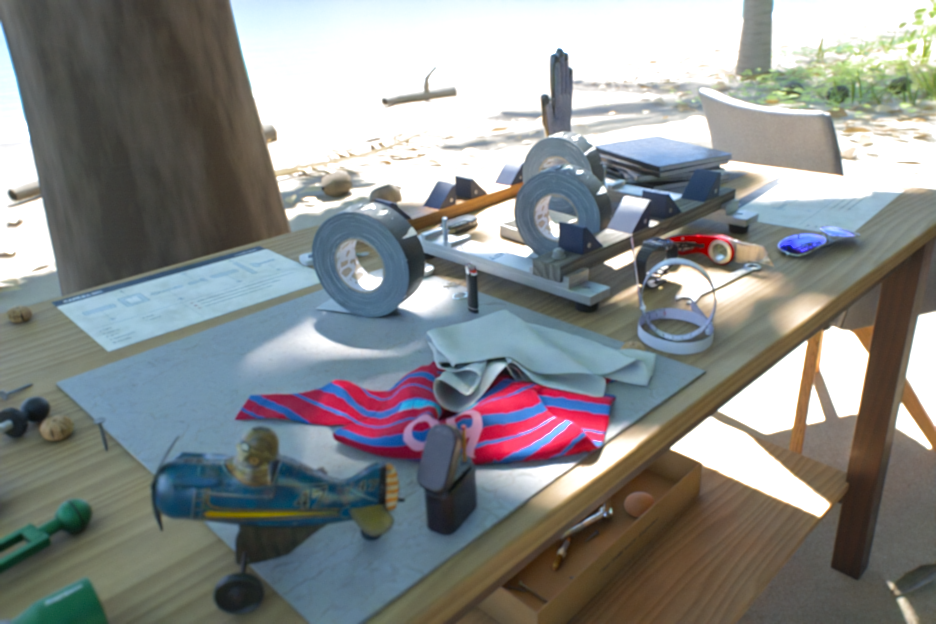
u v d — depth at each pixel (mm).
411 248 873
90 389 779
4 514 605
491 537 554
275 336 877
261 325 907
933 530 1696
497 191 1363
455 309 928
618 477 641
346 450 658
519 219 1077
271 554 531
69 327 930
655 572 1303
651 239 973
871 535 1546
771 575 1294
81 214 1651
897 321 1344
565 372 731
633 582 1284
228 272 1084
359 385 762
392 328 884
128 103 1563
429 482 534
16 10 1536
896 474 1880
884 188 1342
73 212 1660
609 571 1278
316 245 905
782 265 1027
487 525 562
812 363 1861
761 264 1034
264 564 536
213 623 492
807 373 1861
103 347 874
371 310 910
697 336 841
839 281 969
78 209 1647
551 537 682
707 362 785
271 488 500
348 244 914
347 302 920
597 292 896
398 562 531
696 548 1353
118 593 521
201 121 1647
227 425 705
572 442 630
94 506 608
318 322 908
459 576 520
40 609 457
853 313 1668
